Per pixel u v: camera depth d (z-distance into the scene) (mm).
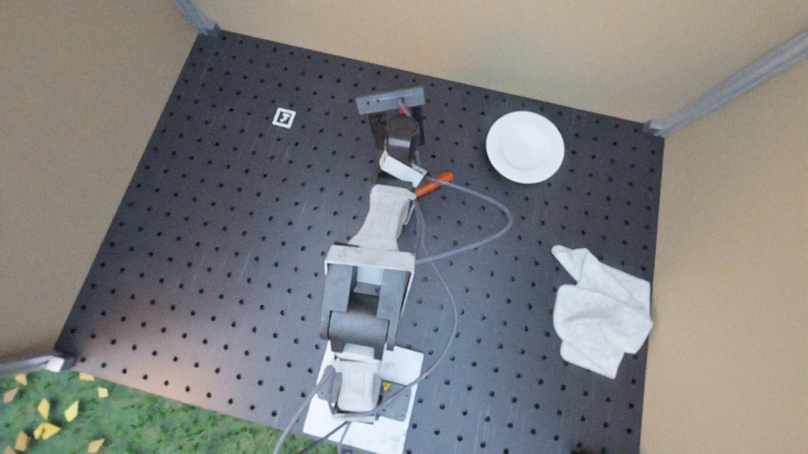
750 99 577
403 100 507
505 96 795
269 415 638
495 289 693
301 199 735
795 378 419
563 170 753
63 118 581
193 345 666
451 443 628
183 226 721
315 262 704
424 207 732
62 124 582
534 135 746
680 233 657
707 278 575
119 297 687
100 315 679
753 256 507
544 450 626
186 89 796
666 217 705
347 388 437
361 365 376
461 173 750
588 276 689
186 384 650
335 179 746
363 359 371
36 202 572
